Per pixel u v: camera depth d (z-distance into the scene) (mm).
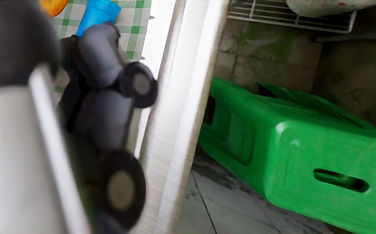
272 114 409
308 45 748
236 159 486
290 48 766
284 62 773
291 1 650
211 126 671
